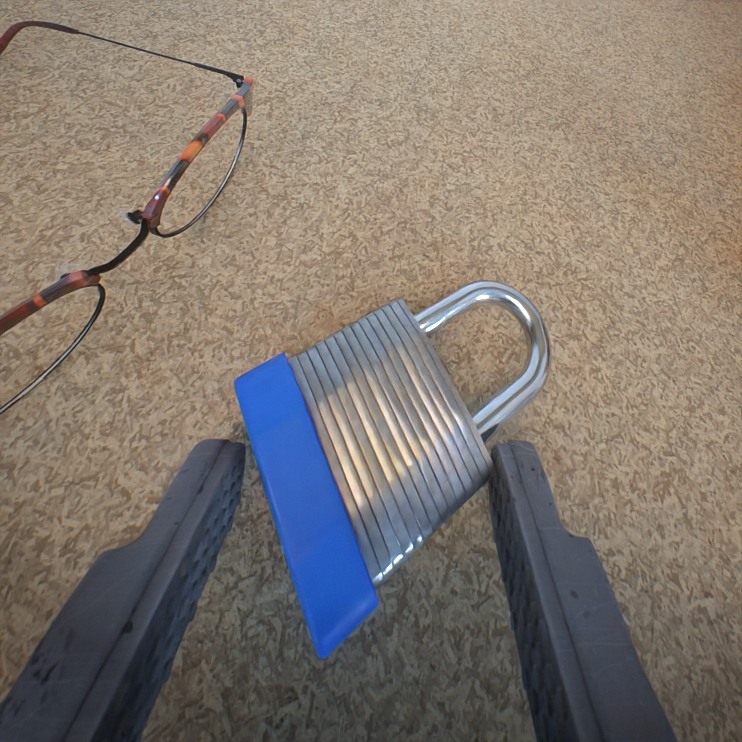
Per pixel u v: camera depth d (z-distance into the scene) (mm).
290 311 138
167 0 225
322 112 196
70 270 132
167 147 167
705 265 185
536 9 301
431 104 215
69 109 169
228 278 140
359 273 150
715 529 123
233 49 211
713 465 134
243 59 208
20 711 53
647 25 320
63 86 176
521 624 78
